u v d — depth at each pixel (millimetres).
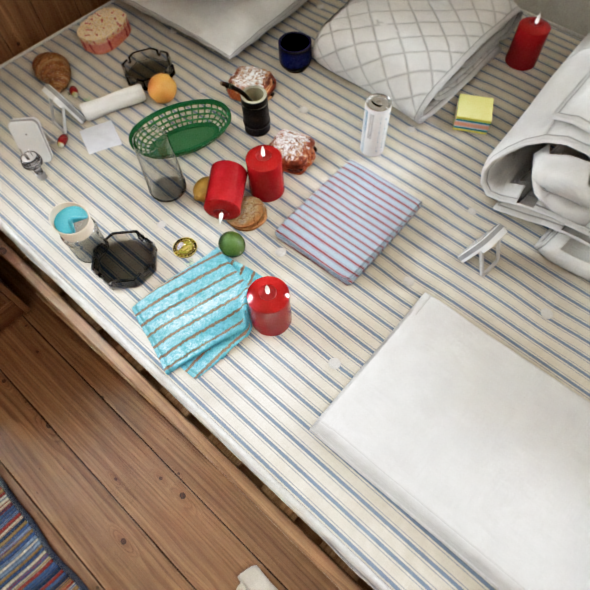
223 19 1225
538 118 875
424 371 868
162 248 1025
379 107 1023
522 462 797
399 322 915
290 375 894
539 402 841
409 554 756
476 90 1232
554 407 836
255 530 1235
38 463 1320
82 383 1422
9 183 1118
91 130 1185
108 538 1232
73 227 911
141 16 1391
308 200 1044
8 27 1302
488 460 799
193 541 1226
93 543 1228
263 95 1105
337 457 823
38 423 1370
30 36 1357
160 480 1294
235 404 871
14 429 1364
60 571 1193
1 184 1117
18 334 1498
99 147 1160
